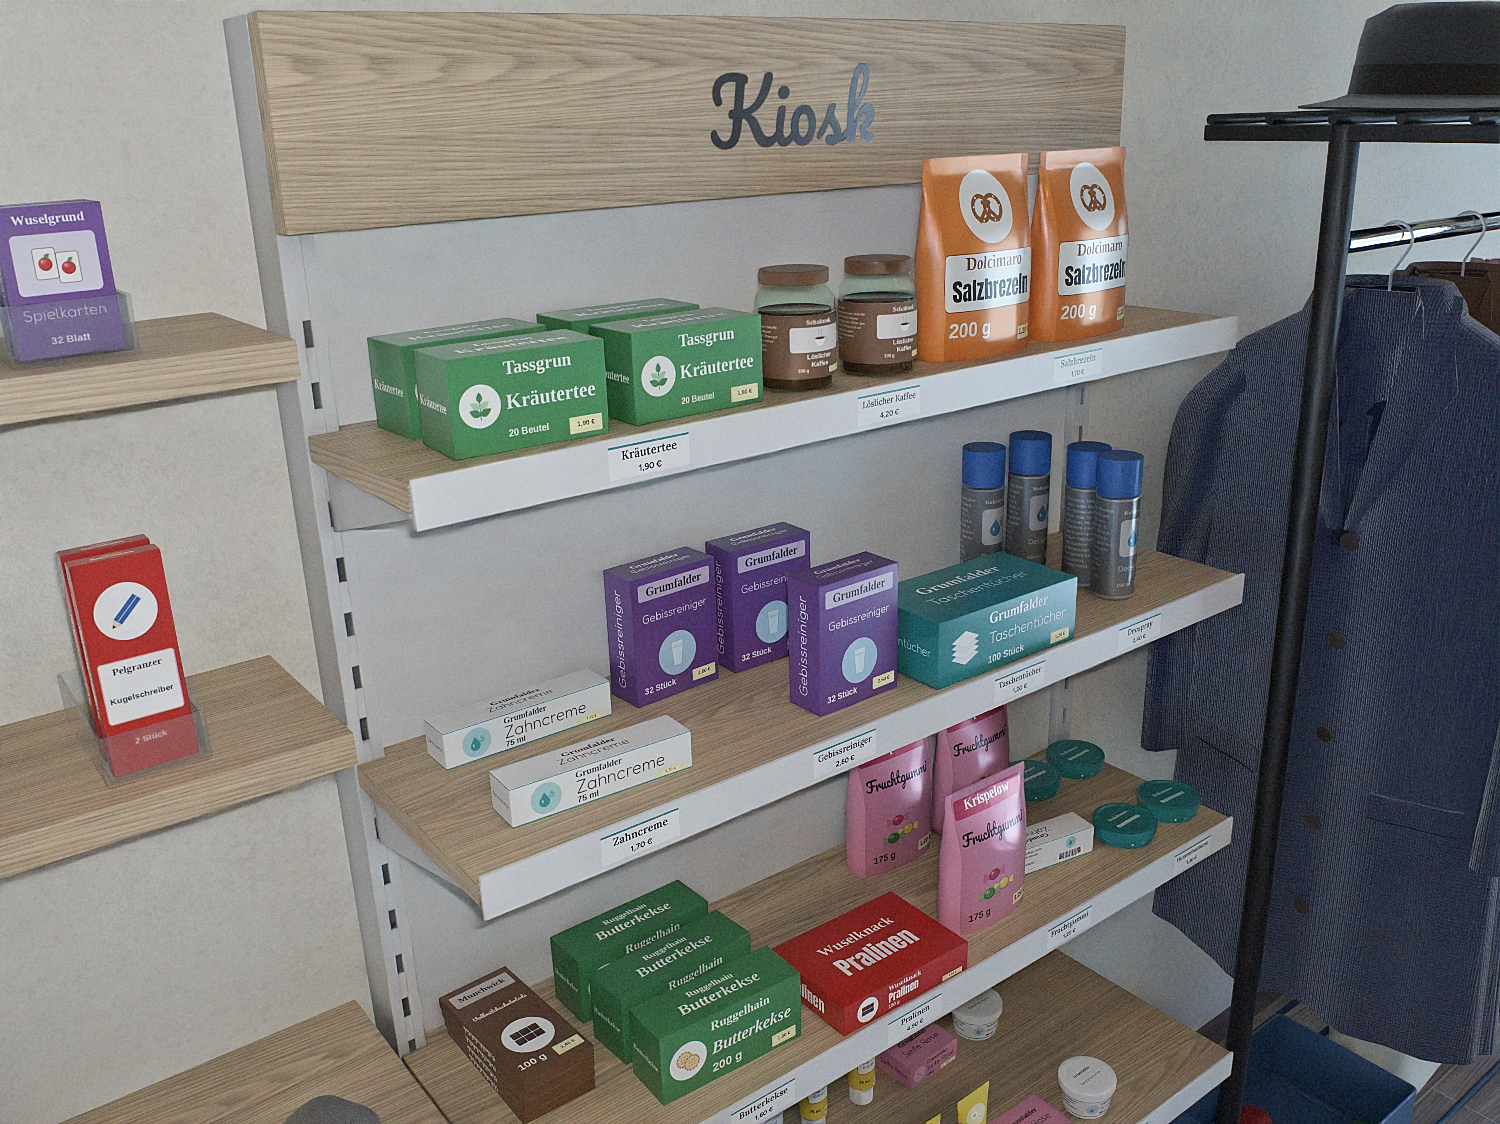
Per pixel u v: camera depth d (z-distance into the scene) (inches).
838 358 50.74
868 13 53.45
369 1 41.19
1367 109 56.04
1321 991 69.60
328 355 40.92
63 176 37.16
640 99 44.28
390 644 45.40
